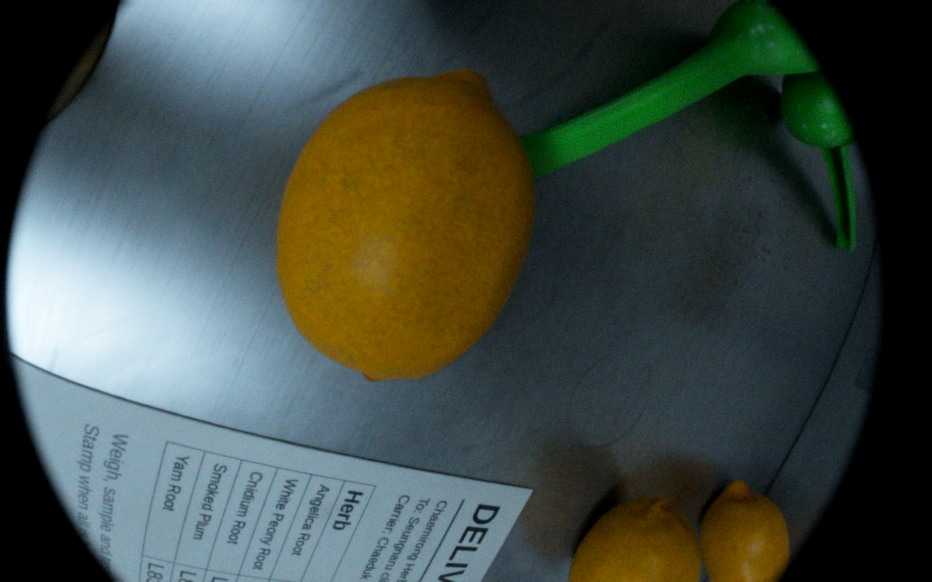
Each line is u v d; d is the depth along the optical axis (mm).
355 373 162
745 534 239
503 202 92
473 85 104
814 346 294
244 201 133
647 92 149
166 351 135
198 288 134
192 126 121
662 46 174
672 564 182
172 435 141
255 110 127
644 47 171
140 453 138
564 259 183
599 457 226
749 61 146
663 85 148
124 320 128
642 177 187
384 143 84
